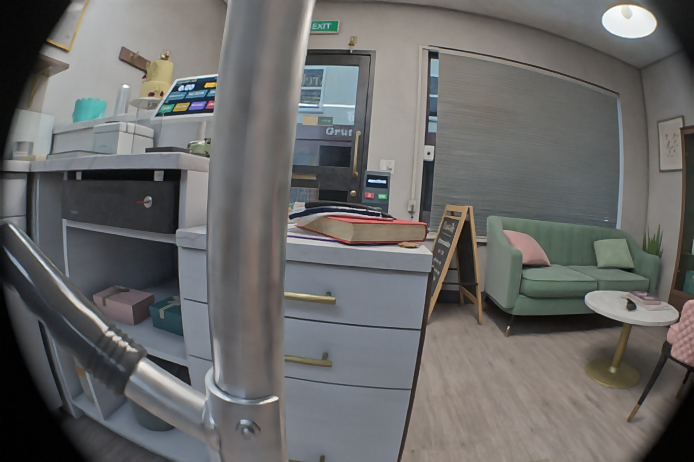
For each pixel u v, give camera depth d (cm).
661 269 222.4
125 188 53.4
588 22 201.8
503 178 265.8
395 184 265.3
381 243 58.2
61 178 67.3
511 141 262.9
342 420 55.2
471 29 250.7
